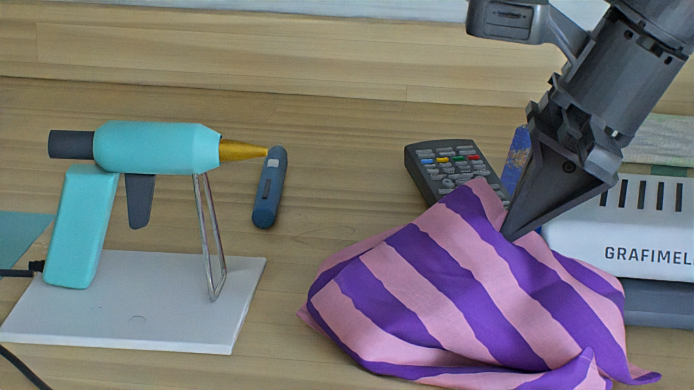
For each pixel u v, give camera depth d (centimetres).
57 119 163.1
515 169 150.8
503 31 113.6
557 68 165.0
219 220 140.5
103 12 171.1
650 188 126.3
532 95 166.3
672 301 119.2
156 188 146.9
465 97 167.5
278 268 131.8
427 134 160.0
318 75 169.3
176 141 121.4
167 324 120.9
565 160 116.6
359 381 114.9
